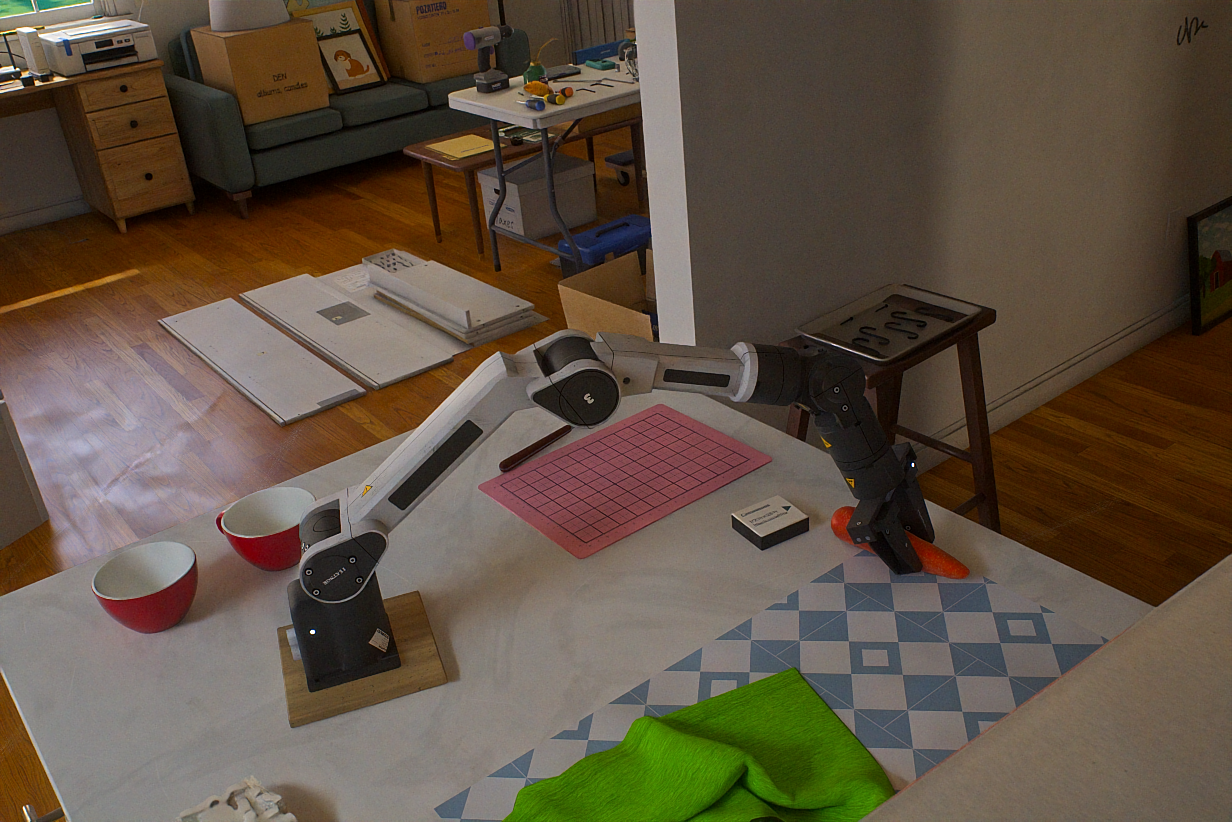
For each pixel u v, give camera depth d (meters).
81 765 1.059
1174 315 3.656
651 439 1.498
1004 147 2.837
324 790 1.004
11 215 5.821
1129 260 3.396
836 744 0.993
